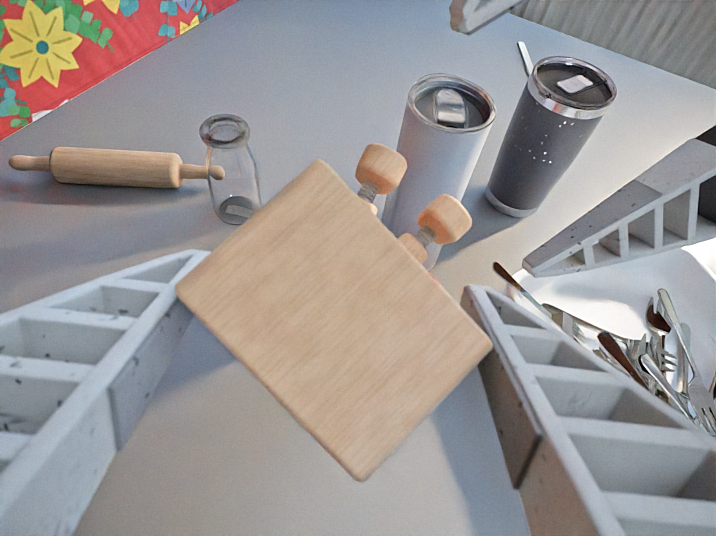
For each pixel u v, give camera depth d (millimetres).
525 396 75
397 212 456
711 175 158
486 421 442
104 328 75
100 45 639
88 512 366
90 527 361
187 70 702
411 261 85
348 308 83
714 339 504
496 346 88
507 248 568
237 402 427
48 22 565
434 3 906
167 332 82
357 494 394
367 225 84
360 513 386
